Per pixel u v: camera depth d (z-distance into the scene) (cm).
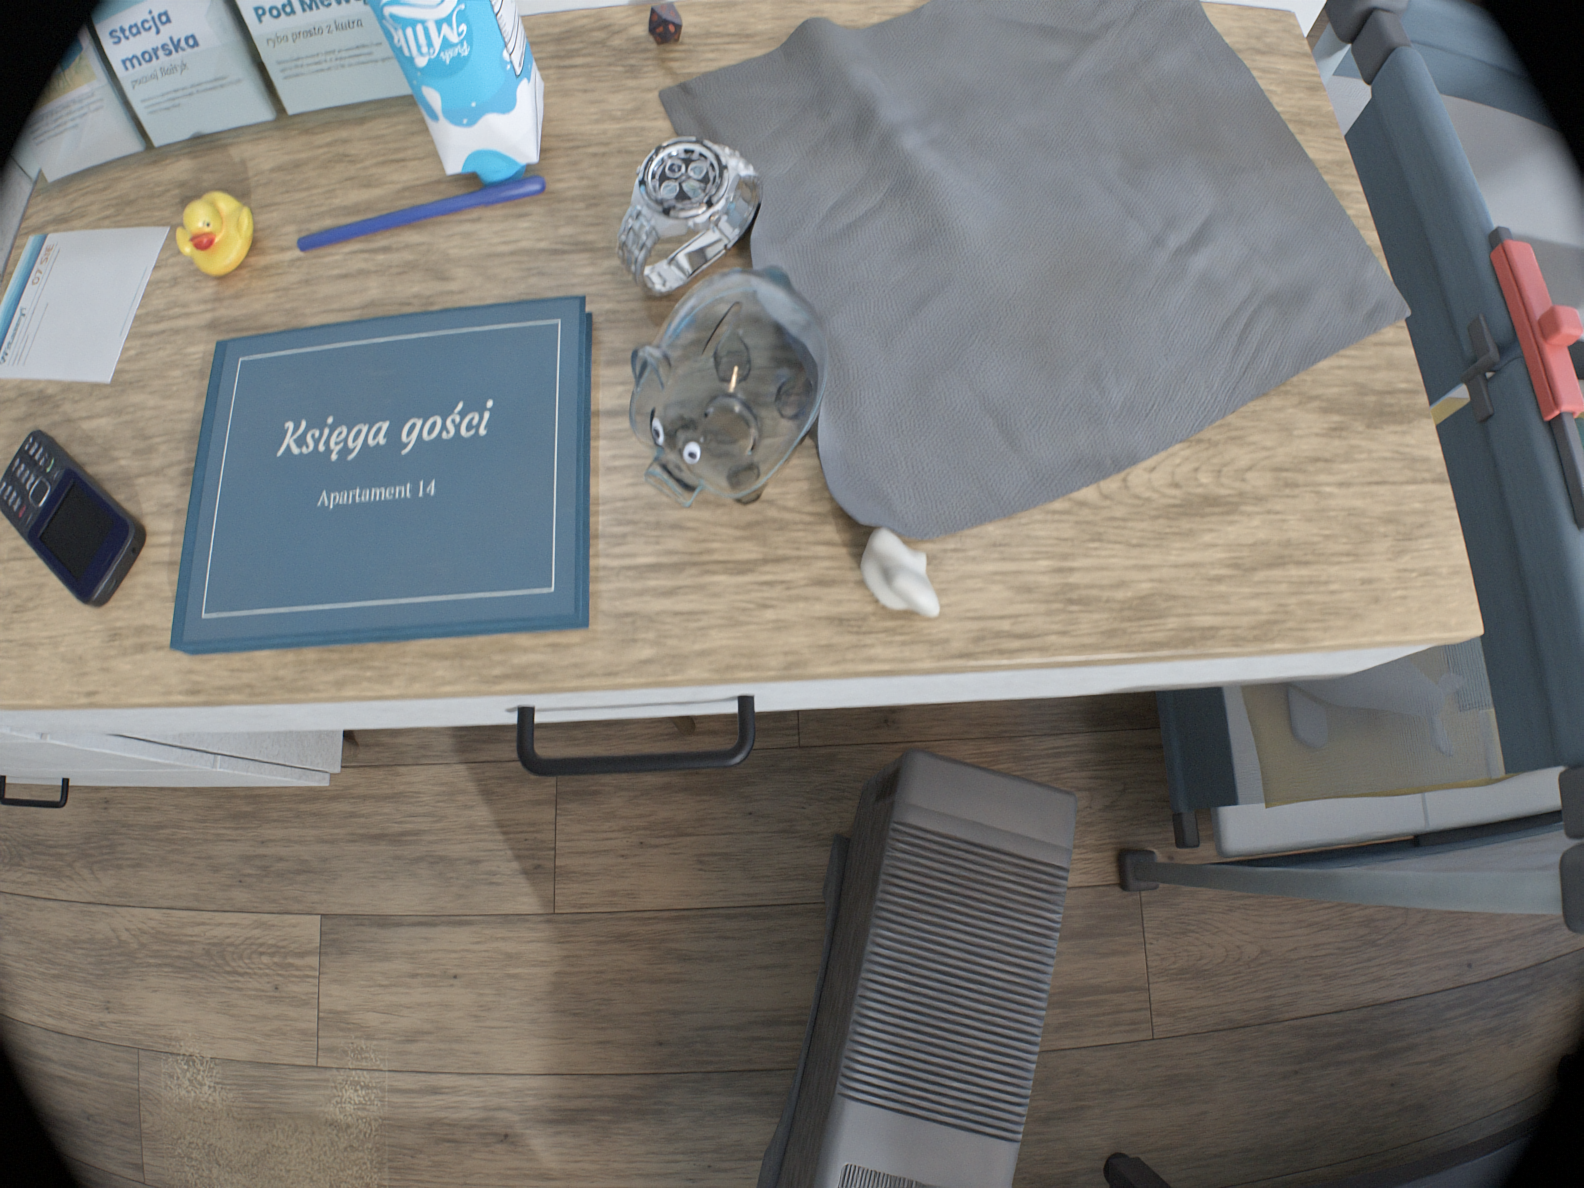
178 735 72.2
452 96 37.7
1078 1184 97.6
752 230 41.3
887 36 46.9
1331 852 89.6
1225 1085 100.1
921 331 41.7
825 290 42.4
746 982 104.6
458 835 109.6
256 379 39.9
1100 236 43.1
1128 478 39.7
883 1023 58.7
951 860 61.2
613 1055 102.5
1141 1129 99.1
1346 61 57.7
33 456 39.7
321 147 45.8
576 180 44.6
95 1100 99.7
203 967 105.0
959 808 62.2
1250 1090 99.8
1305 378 41.0
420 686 37.6
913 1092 57.2
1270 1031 101.6
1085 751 111.4
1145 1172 91.3
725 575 38.7
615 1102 101.0
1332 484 39.5
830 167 44.4
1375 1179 78.8
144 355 42.5
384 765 112.0
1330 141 45.1
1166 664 41.1
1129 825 108.8
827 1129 57.5
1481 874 47.1
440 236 43.8
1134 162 44.3
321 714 43.9
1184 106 45.4
